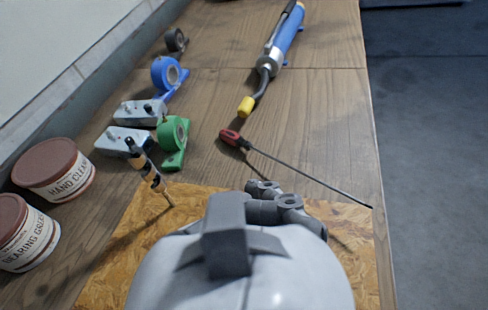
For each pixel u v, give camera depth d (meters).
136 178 0.497
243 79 0.659
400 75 1.922
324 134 0.500
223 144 0.522
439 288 1.039
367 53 2.165
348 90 0.573
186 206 0.439
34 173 0.442
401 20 2.432
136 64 0.789
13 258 0.374
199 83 0.676
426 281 1.061
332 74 0.619
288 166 0.422
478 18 2.265
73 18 0.581
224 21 0.904
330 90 0.582
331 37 0.730
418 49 2.098
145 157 0.334
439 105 1.674
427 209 1.251
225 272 0.079
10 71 0.469
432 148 1.470
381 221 0.376
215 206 0.092
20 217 0.367
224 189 0.450
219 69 0.706
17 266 0.388
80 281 0.383
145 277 0.097
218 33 0.850
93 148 0.571
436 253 1.122
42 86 0.527
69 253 0.415
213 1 1.043
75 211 0.467
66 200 0.481
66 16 0.565
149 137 0.525
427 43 2.134
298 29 0.776
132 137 0.521
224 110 0.591
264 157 0.485
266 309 0.069
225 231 0.076
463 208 1.229
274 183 0.209
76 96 0.597
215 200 0.097
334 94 0.572
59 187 0.454
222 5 1.002
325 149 0.476
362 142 0.475
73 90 0.612
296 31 0.724
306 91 0.592
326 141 0.488
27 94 0.501
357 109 0.531
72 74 0.606
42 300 0.373
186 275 0.086
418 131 1.563
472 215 1.203
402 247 1.157
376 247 0.355
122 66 0.732
